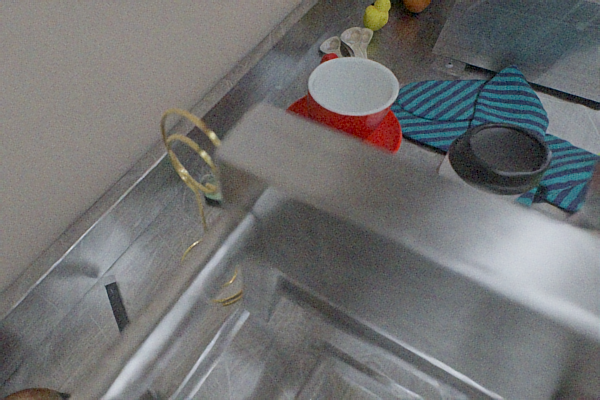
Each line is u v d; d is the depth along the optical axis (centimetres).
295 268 13.1
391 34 47.0
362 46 43.5
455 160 24.1
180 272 10.7
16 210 23.4
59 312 30.0
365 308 12.3
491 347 9.6
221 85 35.1
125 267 32.9
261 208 11.0
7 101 19.4
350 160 9.5
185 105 33.0
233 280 31.2
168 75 29.1
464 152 23.4
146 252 33.6
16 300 25.4
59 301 29.2
